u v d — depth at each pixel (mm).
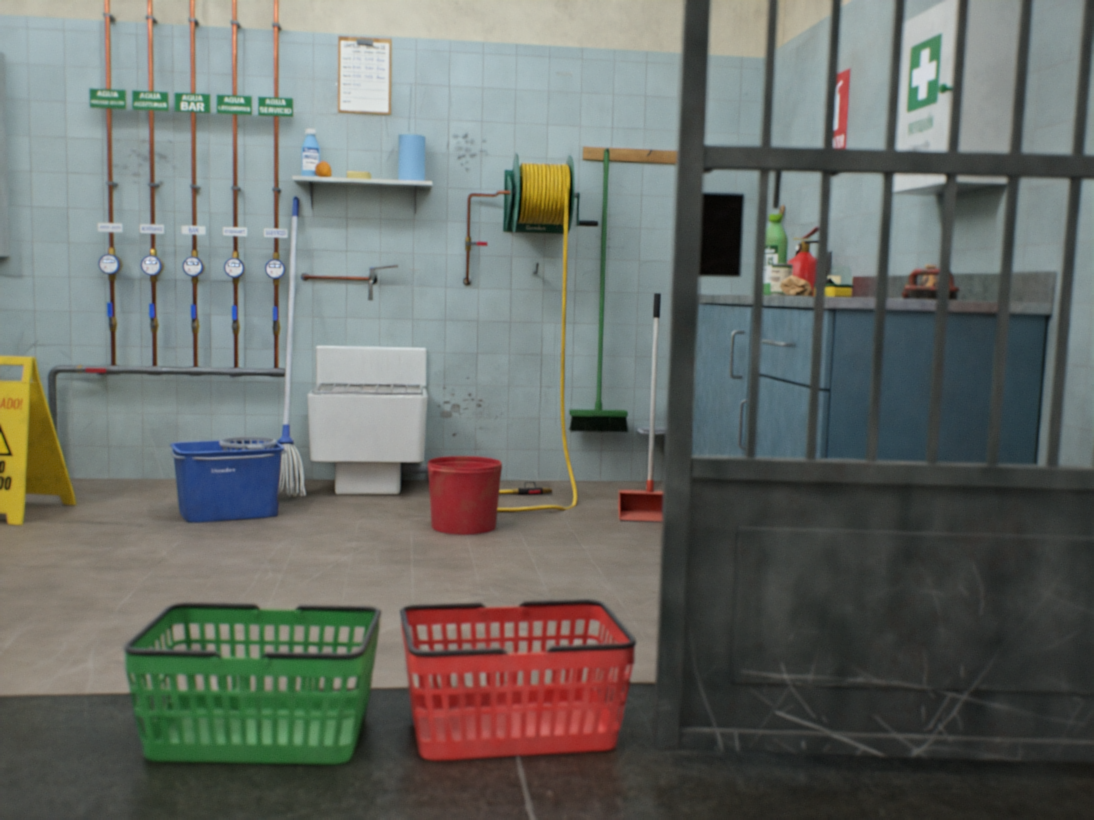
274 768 1960
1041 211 2725
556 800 1867
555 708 2027
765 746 1990
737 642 1976
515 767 1992
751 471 1931
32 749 2011
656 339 4260
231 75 4622
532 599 3070
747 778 1972
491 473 3861
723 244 1922
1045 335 2701
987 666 1974
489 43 4742
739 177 4954
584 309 4935
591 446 5014
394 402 4415
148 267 4568
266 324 4763
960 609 1963
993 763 2065
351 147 4720
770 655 1978
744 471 1932
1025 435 2711
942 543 1949
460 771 1969
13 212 4576
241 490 3977
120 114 4584
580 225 4681
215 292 4719
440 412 4907
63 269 4628
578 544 3755
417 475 4927
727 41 4882
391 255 4796
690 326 1899
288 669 1929
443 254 4825
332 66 4670
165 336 4714
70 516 3976
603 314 4871
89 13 4529
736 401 3323
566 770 1985
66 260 4625
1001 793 1939
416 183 4627
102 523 3876
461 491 3823
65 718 2157
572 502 4503
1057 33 2667
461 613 2260
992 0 2815
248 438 4182
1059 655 1970
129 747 2031
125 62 4562
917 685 1980
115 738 2069
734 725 2000
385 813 1804
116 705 2230
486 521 3883
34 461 4109
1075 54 2593
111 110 4521
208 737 2076
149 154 4555
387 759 2011
